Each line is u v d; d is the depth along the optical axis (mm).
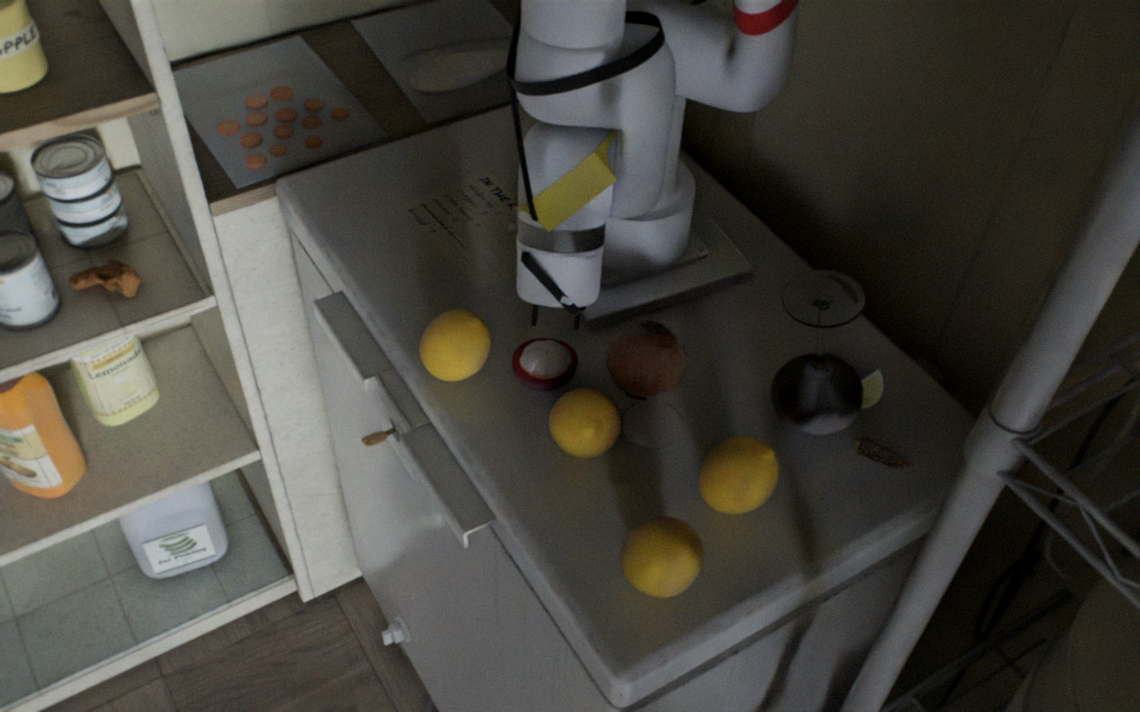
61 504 1542
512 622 1103
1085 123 956
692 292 1159
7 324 1324
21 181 1483
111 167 1540
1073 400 1087
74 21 1246
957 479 633
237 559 1883
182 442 1624
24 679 1723
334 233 1216
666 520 890
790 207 1366
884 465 1029
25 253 1285
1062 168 994
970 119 1065
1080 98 951
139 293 1380
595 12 805
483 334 1031
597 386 1081
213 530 1816
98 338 1330
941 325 1211
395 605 1695
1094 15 910
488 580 1124
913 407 1079
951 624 1405
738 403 1073
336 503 1803
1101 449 1080
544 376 1047
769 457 933
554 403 1064
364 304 1147
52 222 1462
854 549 968
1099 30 911
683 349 1059
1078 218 1000
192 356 1738
